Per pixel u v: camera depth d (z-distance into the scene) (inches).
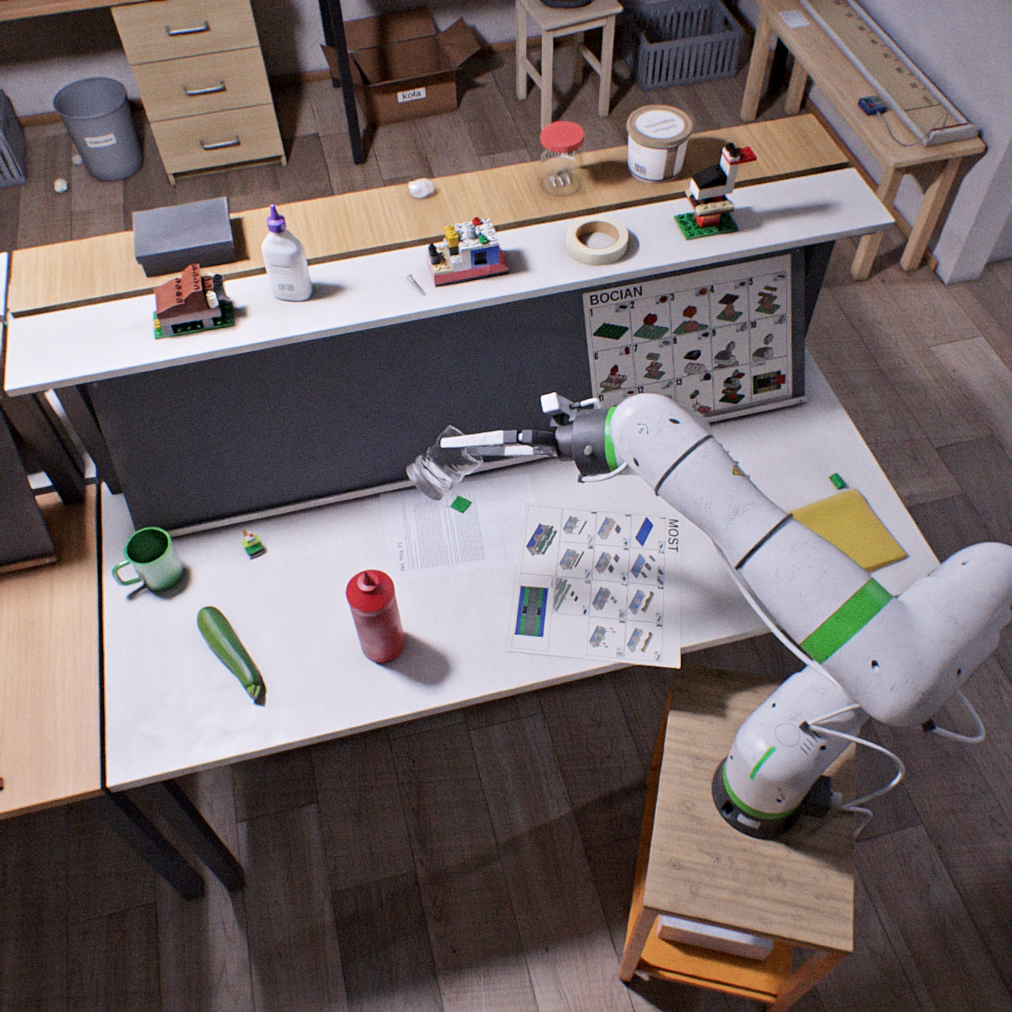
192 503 74.37
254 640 69.70
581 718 96.74
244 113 141.79
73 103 146.41
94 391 69.55
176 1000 82.67
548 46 143.30
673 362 77.79
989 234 126.44
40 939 85.74
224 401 71.73
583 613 70.36
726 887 64.31
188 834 75.90
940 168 121.75
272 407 72.65
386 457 76.09
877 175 142.28
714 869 65.00
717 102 158.45
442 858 89.09
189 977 83.69
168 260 65.95
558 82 162.86
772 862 65.19
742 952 77.32
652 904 63.79
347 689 67.31
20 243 141.43
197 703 66.94
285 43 158.94
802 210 69.34
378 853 89.46
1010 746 94.12
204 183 148.83
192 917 86.55
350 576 72.67
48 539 73.21
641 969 78.51
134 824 72.03
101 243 68.88
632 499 76.25
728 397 80.05
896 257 135.58
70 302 65.50
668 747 70.02
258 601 71.58
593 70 164.75
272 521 75.76
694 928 75.88
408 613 70.72
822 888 64.15
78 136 143.13
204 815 91.87
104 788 64.40
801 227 68.26
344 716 66.15
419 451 76.45
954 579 48.82
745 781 61.81
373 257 67.37
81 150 145.71
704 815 67.12
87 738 65.62
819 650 47.63
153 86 135.54
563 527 74.78
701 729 70.77
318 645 69.35
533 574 72.37
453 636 69.54
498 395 75.92
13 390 61.02
